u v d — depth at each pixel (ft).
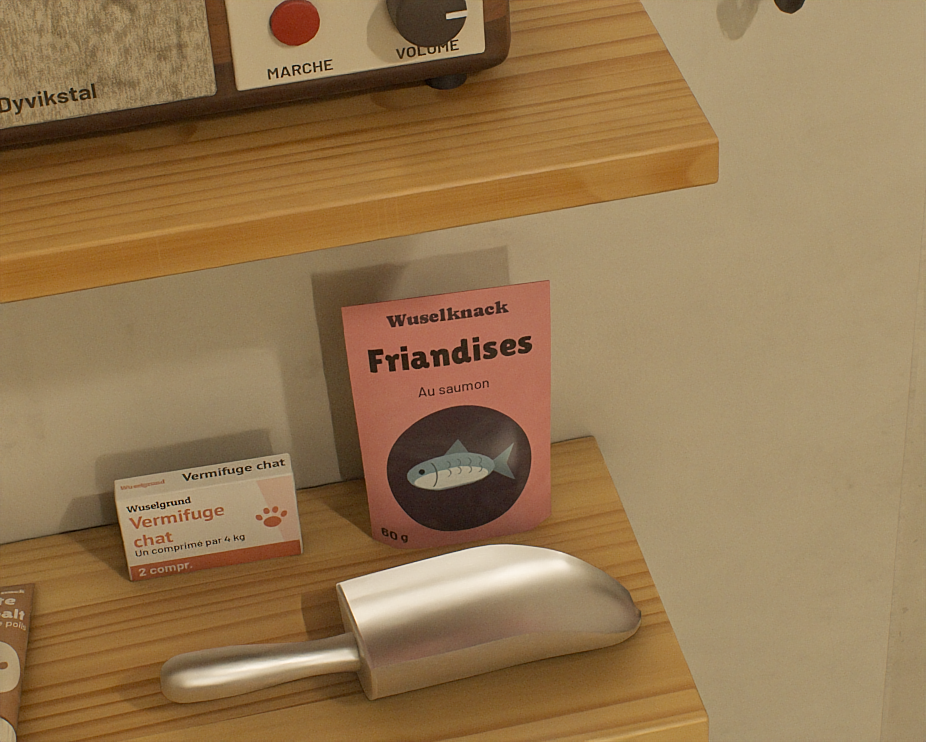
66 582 3.575
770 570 4.080
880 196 3.641
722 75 3.440
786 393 3.842
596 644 3.312
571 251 3.570
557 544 3.588
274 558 3.595
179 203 2.642
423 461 3.496
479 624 3.433
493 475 3.533
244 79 2.708
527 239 3.538
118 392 3.538
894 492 4.034
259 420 3.630
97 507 3.662
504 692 3.342
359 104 2.794
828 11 3.414
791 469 3.947
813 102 3.505
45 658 3.445
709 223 3.597
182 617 3.500
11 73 2.635
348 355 3.397
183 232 2.605
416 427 3.462
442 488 3.529
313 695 3.356
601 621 3.437
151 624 3.491
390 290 3.538
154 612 3.512
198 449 3.638
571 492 3.683
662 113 2.743
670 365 3.750
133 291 3.435
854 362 3.835
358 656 3.304
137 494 3.474
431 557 3.579
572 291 3.617
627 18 2.928
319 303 3.523
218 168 2.696
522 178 2.664
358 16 2.692
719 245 3.627
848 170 3.596
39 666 3.432
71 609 3.526
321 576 3.557
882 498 4.036
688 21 3.371
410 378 3.417
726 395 3.815
